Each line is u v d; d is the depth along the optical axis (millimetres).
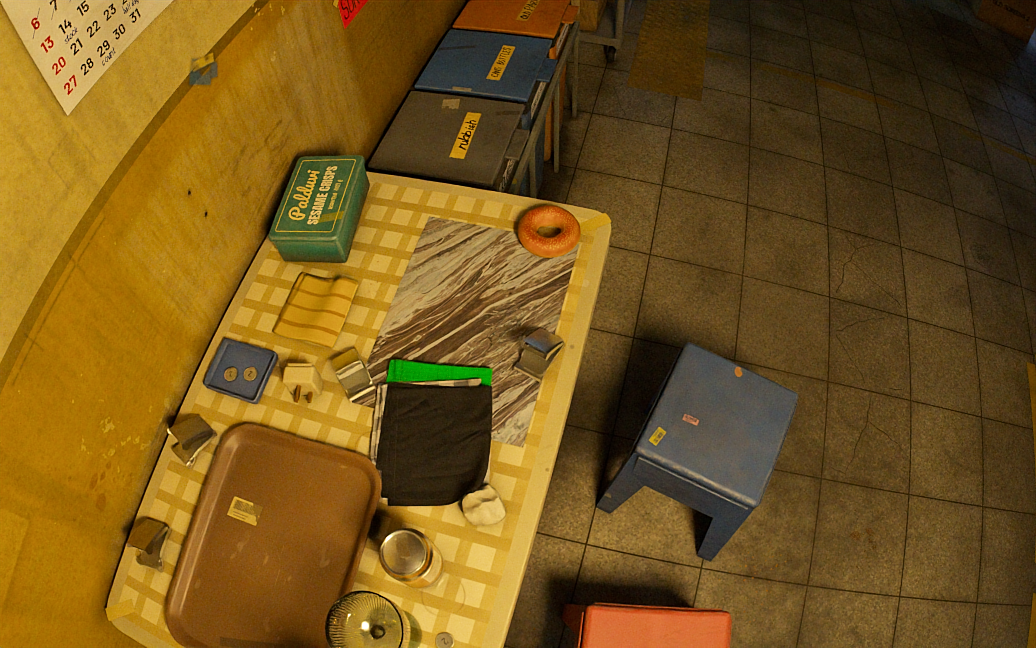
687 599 1411
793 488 1529
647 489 1557
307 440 862
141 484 851
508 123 1432
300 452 871
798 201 2001
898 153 2125
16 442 581
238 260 1026
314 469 859
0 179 494
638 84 2310
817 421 1616
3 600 547
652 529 1505
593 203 2014
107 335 734
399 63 1462
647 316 1802
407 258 1035
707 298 1824
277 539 809
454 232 1055
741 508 1127
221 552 798
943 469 1510
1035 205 2000
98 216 671
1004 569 1333
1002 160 2128
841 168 2079
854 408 1627
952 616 1296
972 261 1862
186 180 834
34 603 607
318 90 1137
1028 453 1497
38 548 622
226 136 901
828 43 2489
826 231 1935
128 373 792
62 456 668
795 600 1383
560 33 1714
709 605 1399
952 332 1727
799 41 2486
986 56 2549
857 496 1501
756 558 1447
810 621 1351
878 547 1425
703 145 2136
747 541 1471
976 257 1870
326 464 862
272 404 915
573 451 1616
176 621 736
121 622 740
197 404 918
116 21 587
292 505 833
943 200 2004
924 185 2041
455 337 957
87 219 652
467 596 771
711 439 1170
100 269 697
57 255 613
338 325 965
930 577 1362
